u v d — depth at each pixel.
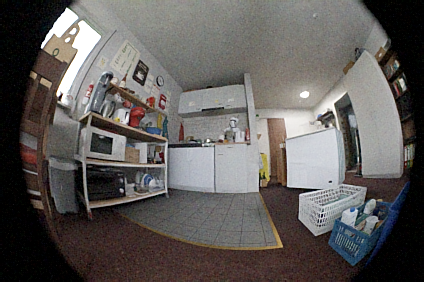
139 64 1.534
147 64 1.725
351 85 1.211
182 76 2.582
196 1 0.903
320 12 0.638
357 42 0.657
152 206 1.138
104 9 0.430
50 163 0.235
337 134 1.181
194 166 2.191
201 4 0.961
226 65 2.277
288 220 0.772
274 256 0.385
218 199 1.635
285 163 2.278
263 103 3.917
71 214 0.300
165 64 2.125
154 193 1.296
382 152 0.569
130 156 1.127
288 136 3.867
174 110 2.720
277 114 4.135
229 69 2.400
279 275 0.232
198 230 0.754
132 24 1.014
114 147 0.875
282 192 1.707
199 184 2.101
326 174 1.161
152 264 0.304
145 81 1.741
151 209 1.046
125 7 0.650
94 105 0.682
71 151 0.585
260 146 4.056
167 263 0.344
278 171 2.651
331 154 1.137
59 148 0.433
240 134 2.445
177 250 0.476
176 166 2.270
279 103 3.833
